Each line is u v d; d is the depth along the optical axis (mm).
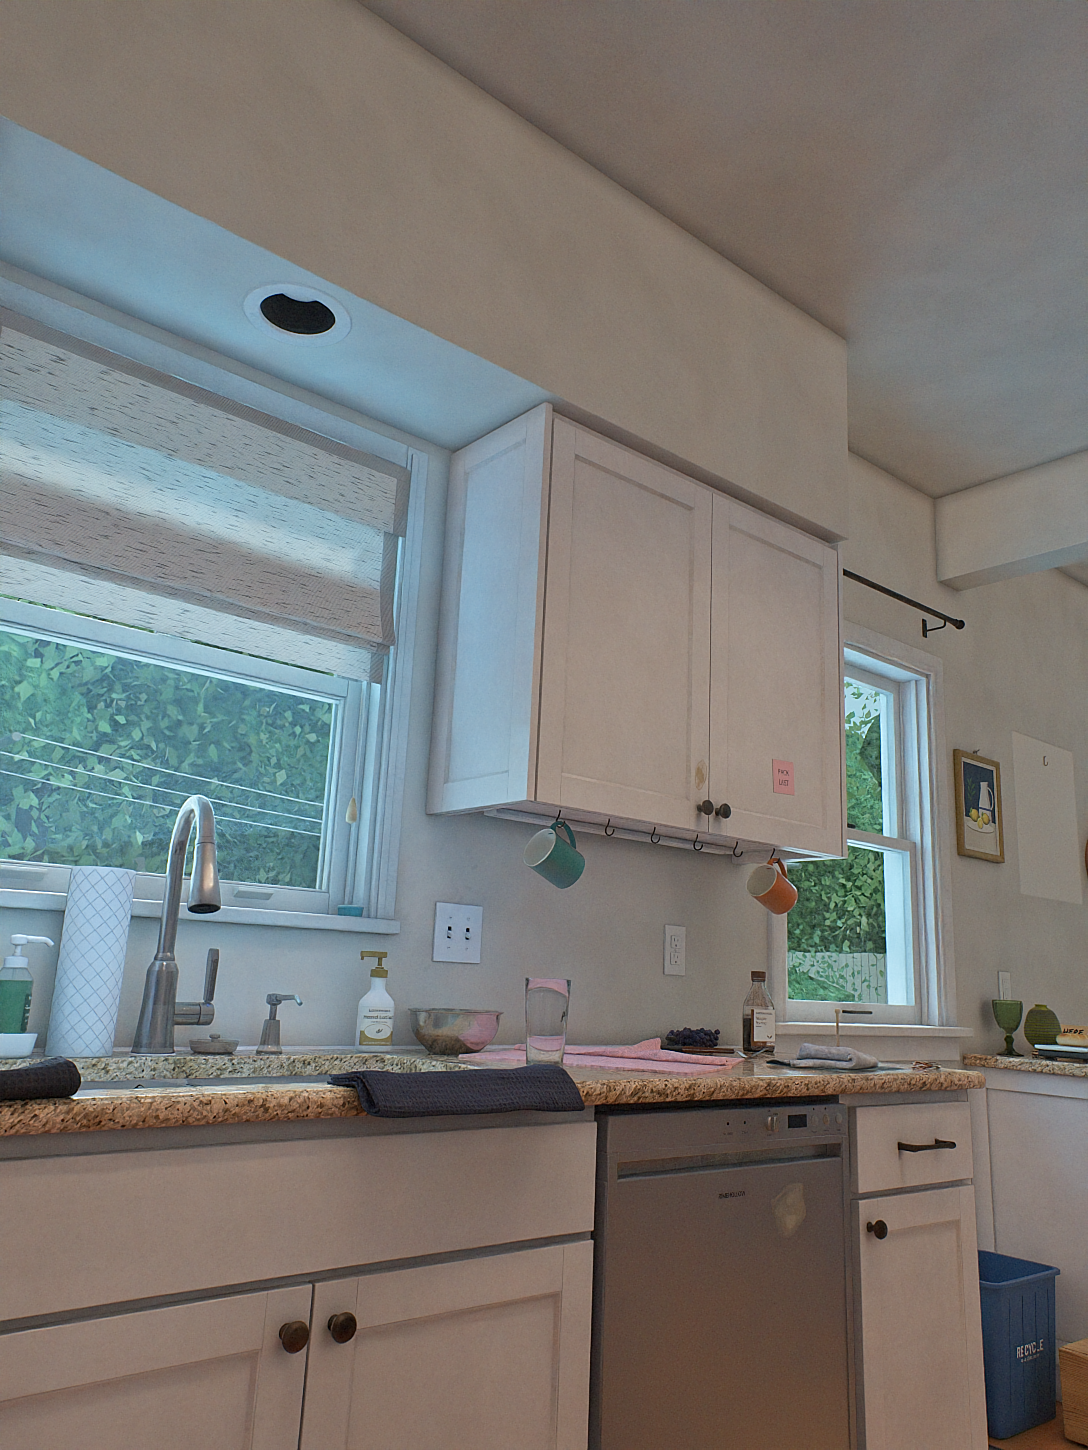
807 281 2688
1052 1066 3211
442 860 2255
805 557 2694
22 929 1721
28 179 1656
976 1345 2143
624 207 2394
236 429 2031
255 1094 1264
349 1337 1276
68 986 1648
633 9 1975
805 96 2145
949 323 2832
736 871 2855
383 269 1935
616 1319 1571
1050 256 2570
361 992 2090
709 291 2554
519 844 2394
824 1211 1904
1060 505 3468
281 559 2068
